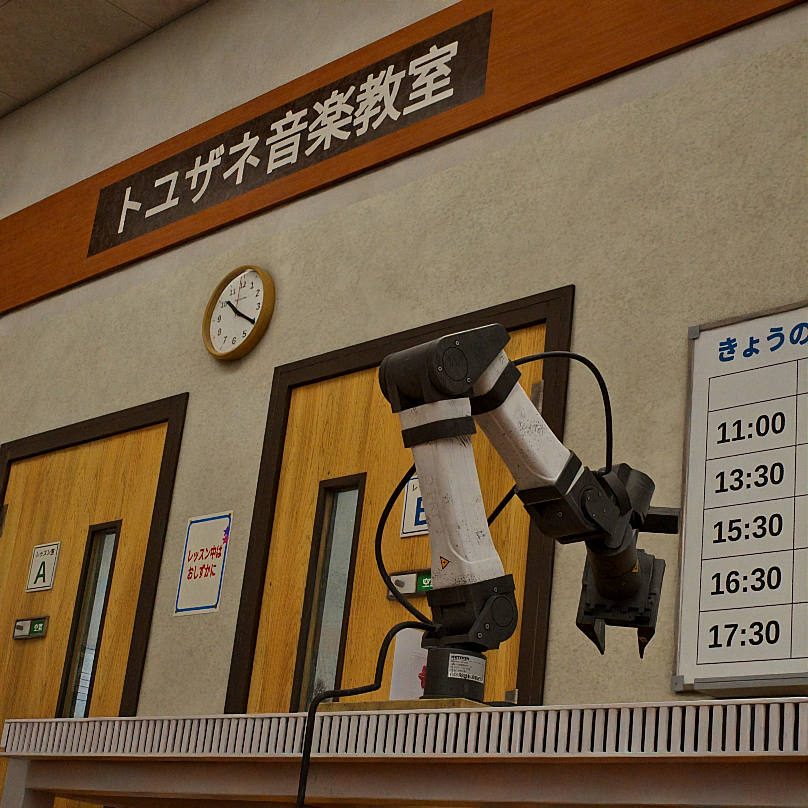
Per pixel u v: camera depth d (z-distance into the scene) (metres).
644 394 3.347
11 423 5.398
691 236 3.398
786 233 3.210
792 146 3.274
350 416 4.057
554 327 3.596
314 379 4.201
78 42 5.722
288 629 3.955
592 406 3.445
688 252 3.389
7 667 4.891
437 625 1.567
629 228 3.543
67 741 1.733
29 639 4.849
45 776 1.809
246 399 4.416
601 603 1.804
